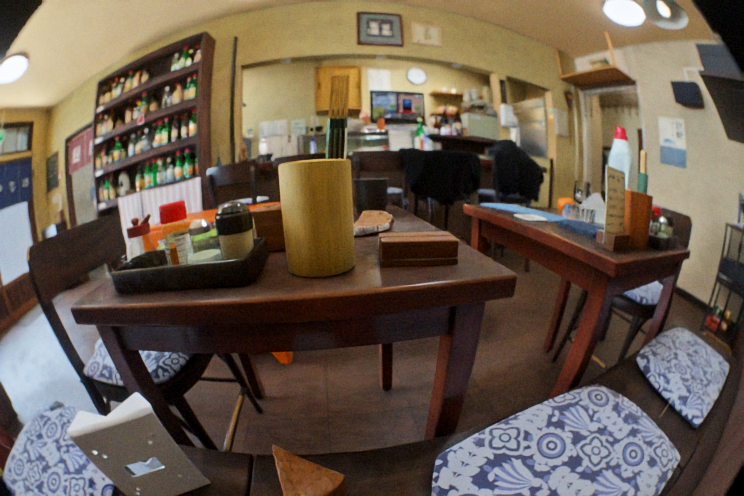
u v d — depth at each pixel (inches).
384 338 12.63
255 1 56.77
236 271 10.37
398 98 131.87
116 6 22.56
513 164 70.90
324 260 11.13
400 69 134.20
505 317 58.38
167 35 56.96
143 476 7.23
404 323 12.50
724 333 21.92
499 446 11.70
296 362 47.15
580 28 52.38
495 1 56.57
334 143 10.59
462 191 75.85
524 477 9.40
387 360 37.50
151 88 61.97
